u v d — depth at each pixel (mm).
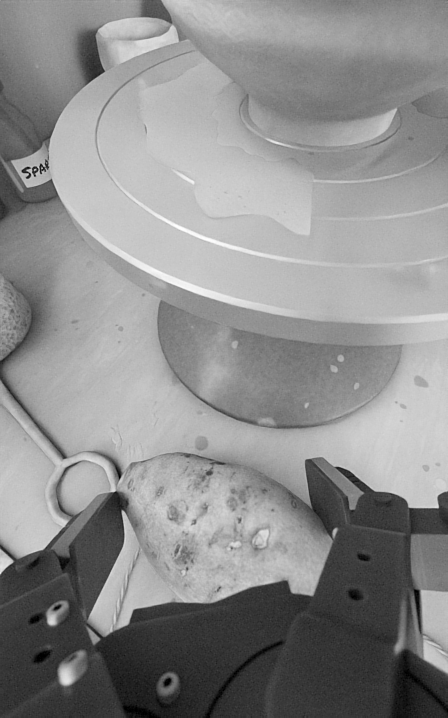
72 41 312
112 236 70
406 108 101
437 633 121
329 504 98
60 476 150
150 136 93
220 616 52
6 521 143
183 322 179
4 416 169
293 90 69
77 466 155
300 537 96
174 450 158
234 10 56
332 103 72
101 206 76
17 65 282
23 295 203
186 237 70
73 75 326
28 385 178
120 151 89
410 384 176
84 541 87
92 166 85
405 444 159
